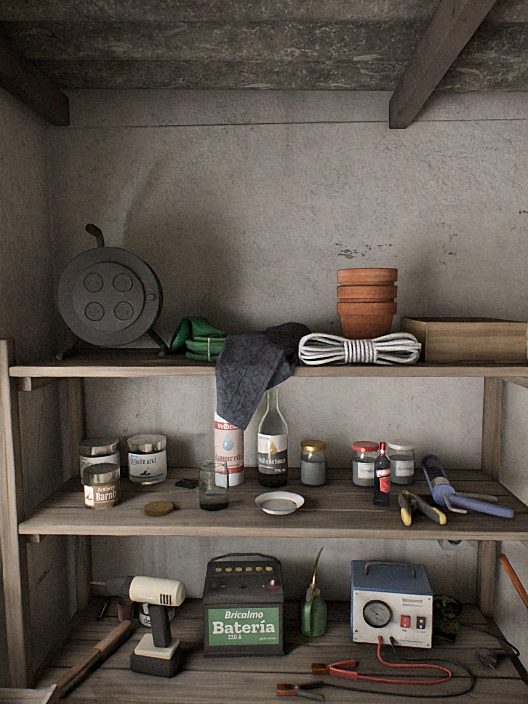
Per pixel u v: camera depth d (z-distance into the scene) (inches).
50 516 47.58
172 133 57.98
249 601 51.94
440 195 57.51
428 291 58.63
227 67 52.79
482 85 53.18
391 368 43.00
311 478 54.35
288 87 54.41
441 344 44.97
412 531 44.37
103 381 61.34
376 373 43.10
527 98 56.17
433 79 44.04
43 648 57.58
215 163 58.09
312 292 59.14
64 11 40.94
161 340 55.89
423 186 57.47
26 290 54.05
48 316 59.00
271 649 52.62
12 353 45.06
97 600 62.72
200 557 63.11
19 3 40.55
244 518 46.88
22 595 46.69
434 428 60.22
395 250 58.30
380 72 52.51
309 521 46.17
